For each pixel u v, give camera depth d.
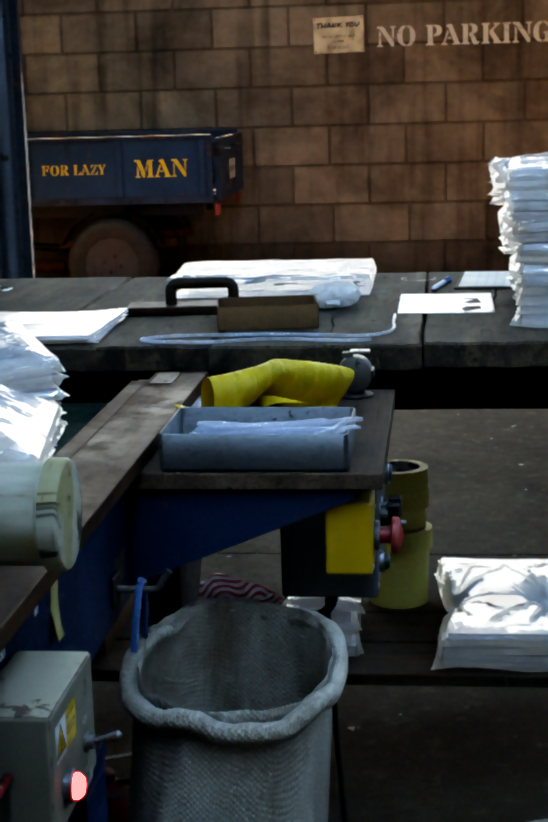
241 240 9.427
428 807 2.529
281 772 1.428
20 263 7.013
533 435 5.165
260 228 9.400
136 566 1.639
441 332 2.188
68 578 1.367
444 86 9.112
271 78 9.209
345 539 1.615
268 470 1.601
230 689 1.728
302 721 1.415
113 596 1.540
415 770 2.667
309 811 1.474
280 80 9.206
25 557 0.756
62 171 8.255
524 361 2.095
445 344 2.104
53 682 1.119
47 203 8.300
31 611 1.180
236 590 2.766
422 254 9.325
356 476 1.585
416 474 2.731
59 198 8.288
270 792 1.424
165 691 1.673
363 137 9.221
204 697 1.721
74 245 8.353
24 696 1.095
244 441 1.596
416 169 9.225
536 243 2.196
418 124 9.175
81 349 2.152
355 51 9.120
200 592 2.775
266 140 9.287
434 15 9.034
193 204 8.557
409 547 2.735
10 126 6.895
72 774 1.096
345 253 9.374
